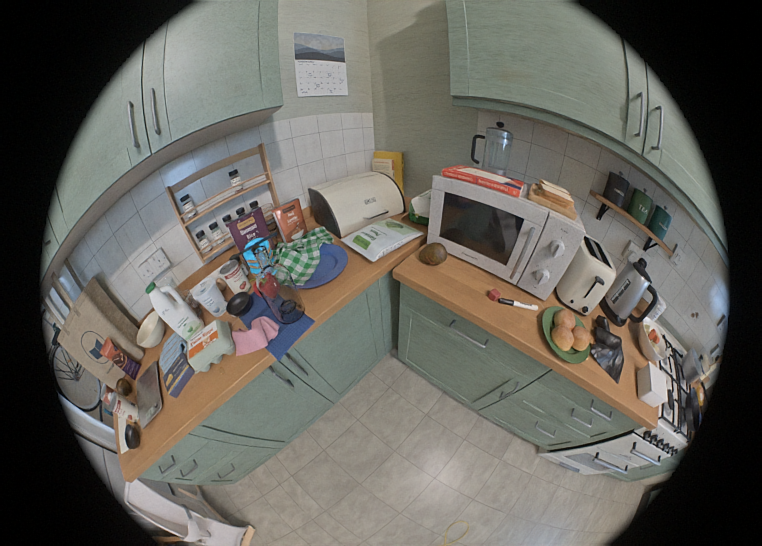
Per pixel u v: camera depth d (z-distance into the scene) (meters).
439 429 0.940
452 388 0.925
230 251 0.693
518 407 0.599
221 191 0.547
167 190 0.325
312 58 0.425
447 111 0.635
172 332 0.426
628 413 0.159
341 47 0.449
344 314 0.657
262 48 0.167
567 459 0.455
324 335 0.622
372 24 0.378
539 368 0.436
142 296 0.380
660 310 0.216
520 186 0.409
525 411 0.577
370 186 0.802
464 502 0.561
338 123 0.768
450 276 0.579
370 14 0.313
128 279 0.304
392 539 0.414
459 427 0.932
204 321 0.472
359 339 0.827
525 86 0.227
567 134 0.357
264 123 0.523
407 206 0.987
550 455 0.559
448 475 0.715
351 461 0.814
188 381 0.314
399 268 0.615
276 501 0.540
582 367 0.308
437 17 0.242
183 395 0.282
